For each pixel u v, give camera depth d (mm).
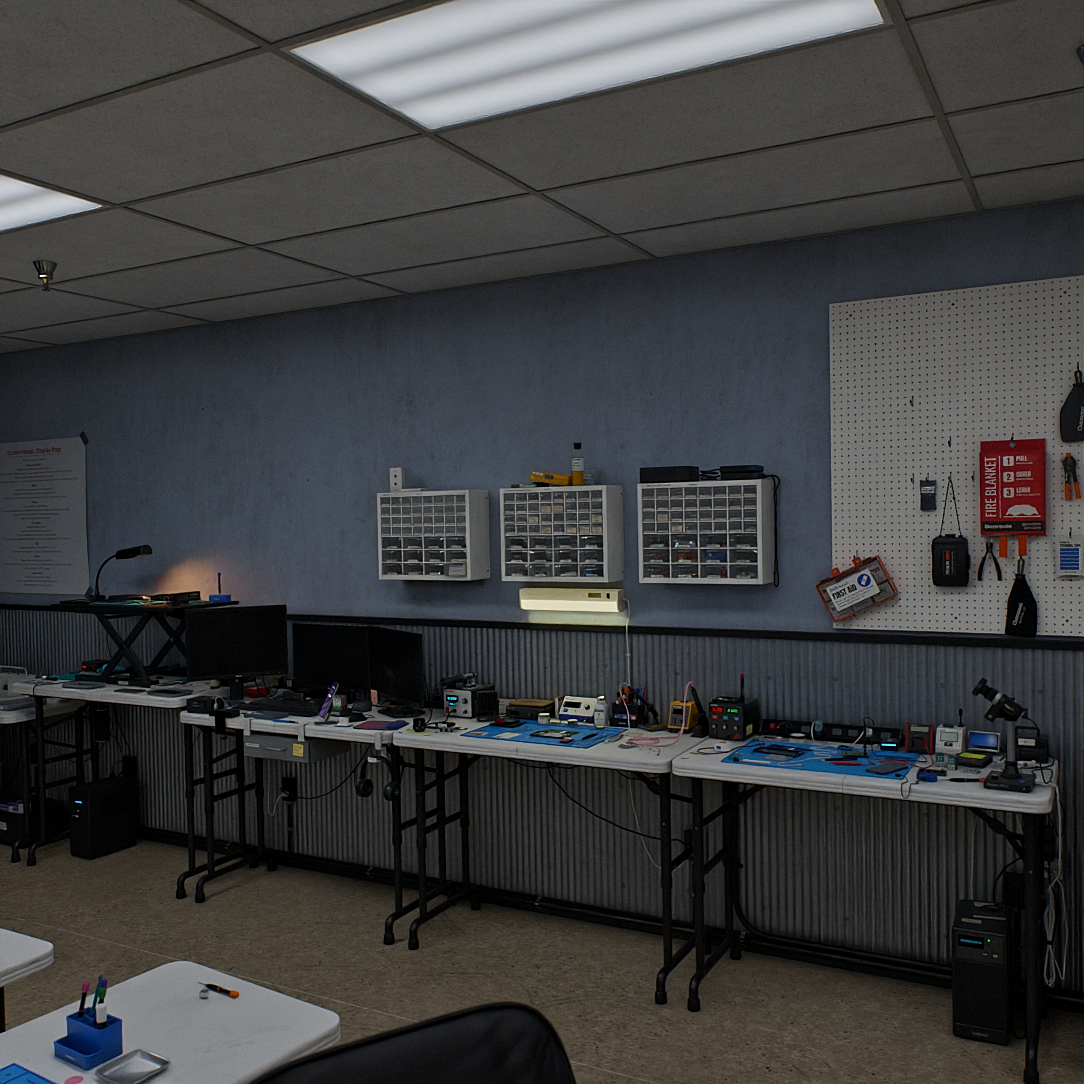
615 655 4405
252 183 3229
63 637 6082
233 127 2768
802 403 4012
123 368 5796
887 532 3859
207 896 4896
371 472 5004
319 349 5131
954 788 3212
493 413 4670
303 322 5173
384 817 5008
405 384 4893
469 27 2226
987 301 3671
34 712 5498
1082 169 3254
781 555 4070
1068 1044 3391
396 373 4915
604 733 4116
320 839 5208
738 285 4117
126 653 5191
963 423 3722
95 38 2248
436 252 4107
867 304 3866
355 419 5039
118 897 4906
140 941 4382
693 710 4132
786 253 4022
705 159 3084
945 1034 3472
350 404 5051
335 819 5159
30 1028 2342
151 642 5732
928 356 3770
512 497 4525
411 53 2345
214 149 2928
